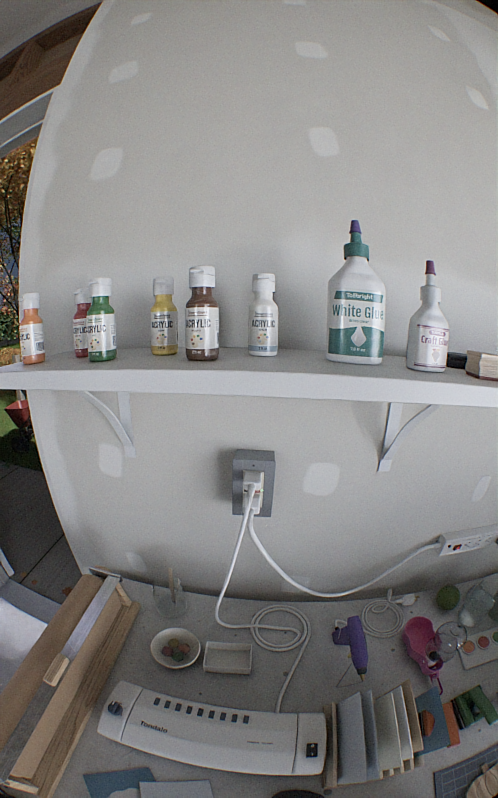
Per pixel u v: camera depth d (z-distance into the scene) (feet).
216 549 1.870
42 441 1.837
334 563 1.784
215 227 1.292
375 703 0.777
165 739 0.653
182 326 1.464
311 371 0.759
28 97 0.991
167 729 0.710
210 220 1.283
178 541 1.898
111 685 1.050
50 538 5.136
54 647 0.934
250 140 1.106
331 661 1.267
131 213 1.312
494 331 1.188
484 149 0.801
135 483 1.797
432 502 1.550
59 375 0.841
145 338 1.509
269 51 0.820
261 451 1.582
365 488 1.583
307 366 0.846
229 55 0.864
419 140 0.922
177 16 0.668
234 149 1.136
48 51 0.902
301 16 0.597
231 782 0.488
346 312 0.891
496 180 0.867
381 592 1.837
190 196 1.252
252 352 1.075
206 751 0.607
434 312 0.793
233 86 0.973
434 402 0.699
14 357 13.046
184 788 0.428
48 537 5.153
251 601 1.852
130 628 1.516
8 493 6.467
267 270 1.325
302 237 1.249
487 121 0.681
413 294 1.237
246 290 1.368
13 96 0.966
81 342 1.144
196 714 0.825
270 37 0.754
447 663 0.968
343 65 0.791
